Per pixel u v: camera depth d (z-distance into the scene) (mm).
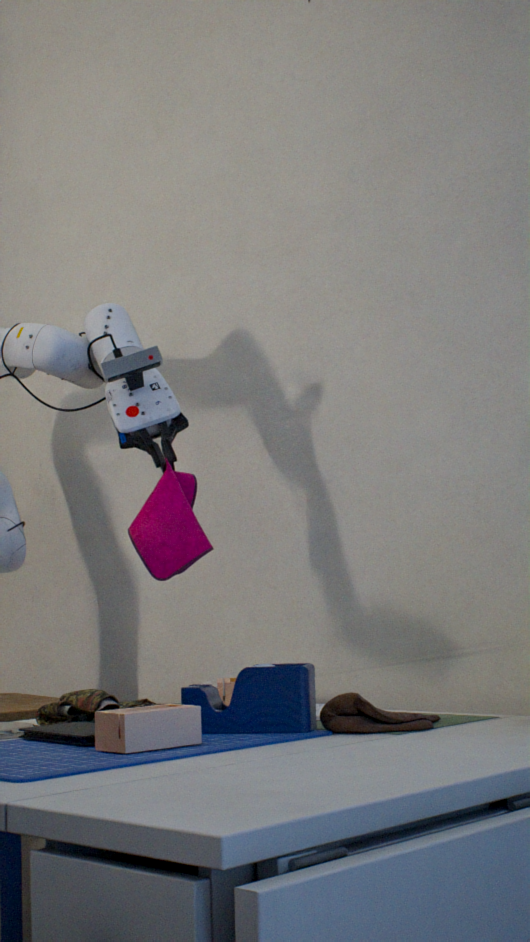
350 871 923
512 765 1178
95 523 2309
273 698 1493
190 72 2189
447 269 1791
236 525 2058
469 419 1752
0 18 2605
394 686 1819
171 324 2192
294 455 1976
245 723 1497
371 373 1877
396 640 1821
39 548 2423
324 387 1940
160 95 2242
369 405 1877
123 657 2237
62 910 999
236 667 2042
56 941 1002
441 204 1803
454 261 1783
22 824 1039
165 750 1357
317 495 1939
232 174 2104
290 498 1978
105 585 2281
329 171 1955
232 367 2082
